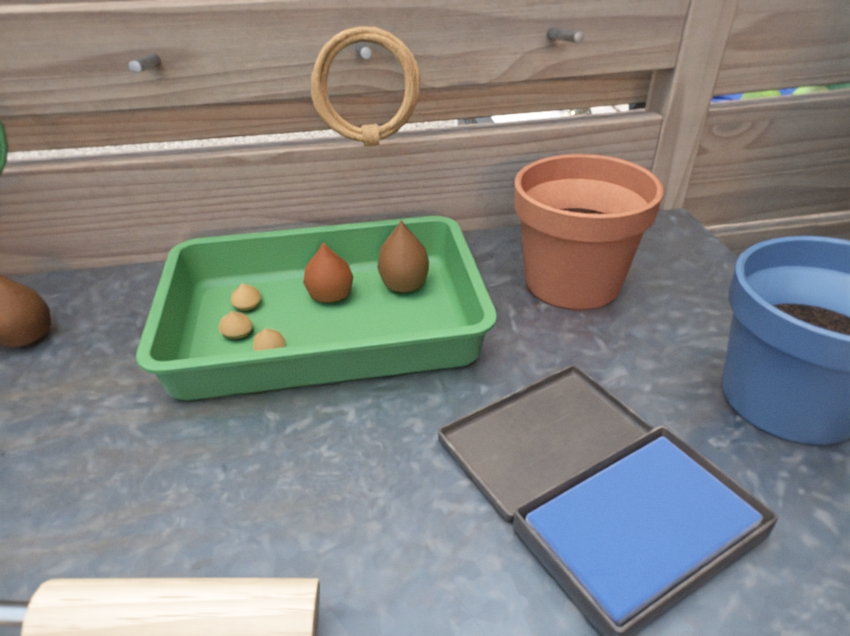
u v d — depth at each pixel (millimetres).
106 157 506
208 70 466
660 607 278
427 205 560
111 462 369
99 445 380
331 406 400
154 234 537
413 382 416
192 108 546
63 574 313
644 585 284
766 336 332
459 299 476
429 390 409
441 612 291
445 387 411
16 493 354
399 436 378
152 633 256
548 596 296
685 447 347
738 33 582
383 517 333
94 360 443
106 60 452
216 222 539
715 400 395
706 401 395
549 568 301
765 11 574
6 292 435
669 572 289
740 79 609
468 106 582
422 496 343
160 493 350
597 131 543
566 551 298
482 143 533
